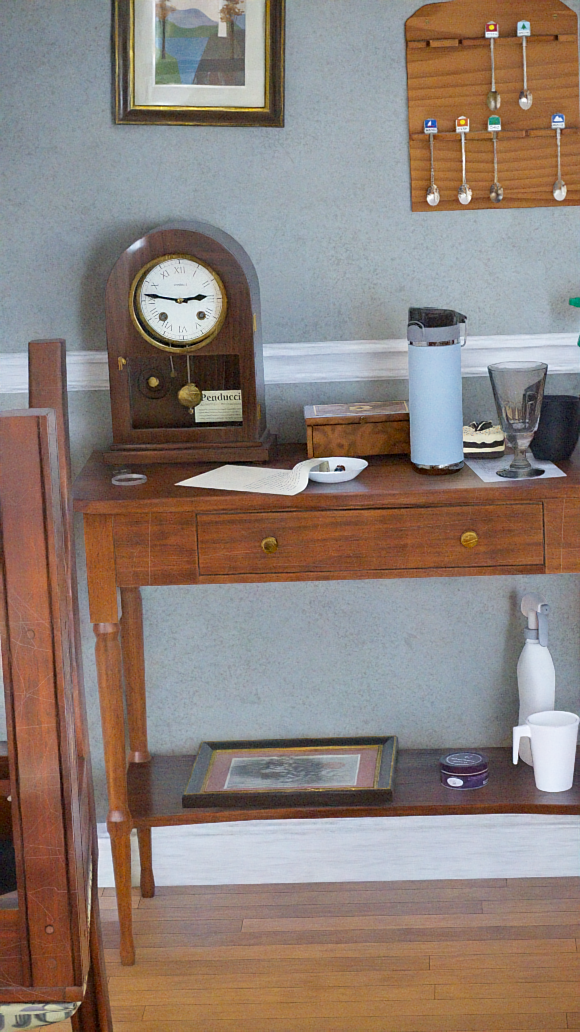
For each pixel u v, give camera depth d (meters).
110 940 4.317
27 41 4.239
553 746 4.157
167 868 4.535
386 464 4.143
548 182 4.233
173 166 4.272
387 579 4.411
